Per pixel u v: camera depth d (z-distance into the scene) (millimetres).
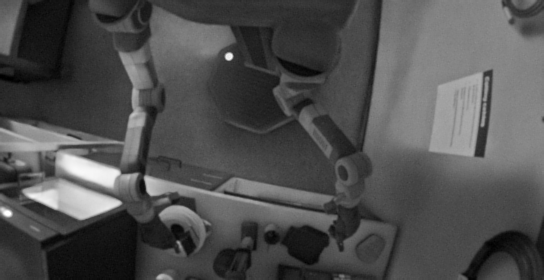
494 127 531
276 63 517
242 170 1765
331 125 738
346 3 434
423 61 984
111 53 1784
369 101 1670
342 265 937
